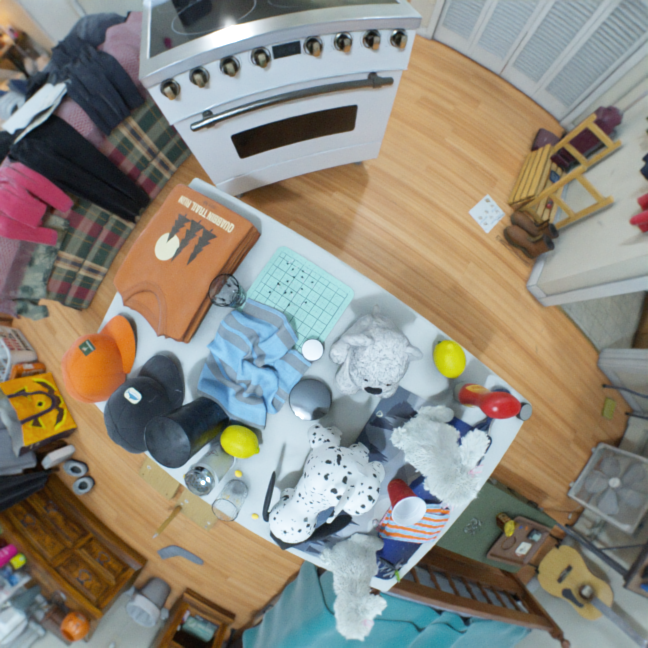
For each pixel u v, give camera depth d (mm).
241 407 551
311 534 459
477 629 725
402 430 502
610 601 659
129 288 519
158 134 1060
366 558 493
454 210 1339
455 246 1330
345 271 576
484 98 1383
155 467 1248
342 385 514
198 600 1184
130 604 988
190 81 499
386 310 572
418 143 1357
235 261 548
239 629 1224
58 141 619
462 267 1325
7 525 750
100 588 866
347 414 564
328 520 298
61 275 1020
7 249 663
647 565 528
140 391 471
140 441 454
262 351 560
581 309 1318
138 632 959
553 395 1296
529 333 1312
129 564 1134
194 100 570
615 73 801
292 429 562
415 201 1340
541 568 1085
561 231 1180
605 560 706
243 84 577
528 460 1280
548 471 1276
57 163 673
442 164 1352
